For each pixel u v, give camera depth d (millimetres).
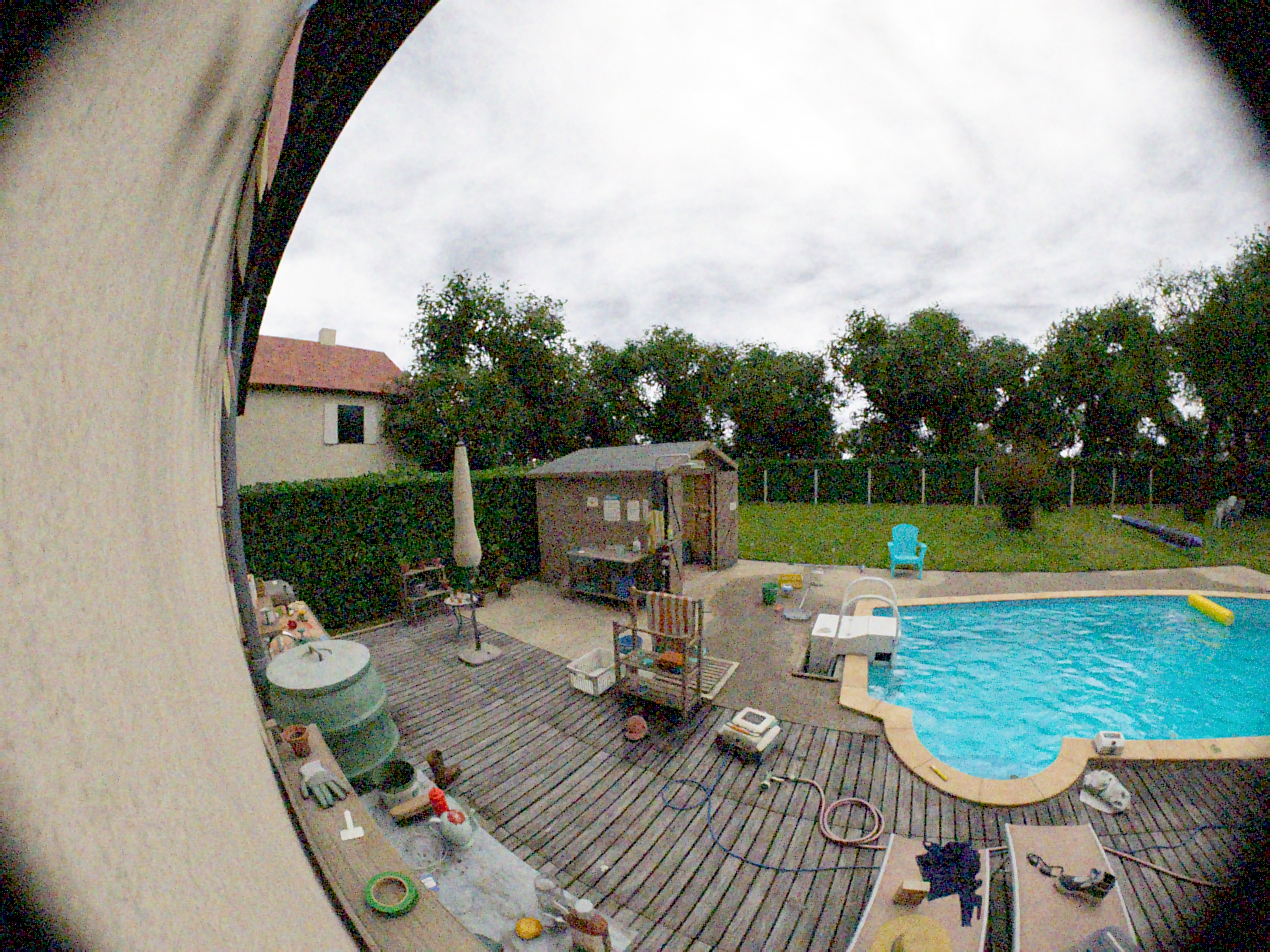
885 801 1594
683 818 1817
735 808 1878
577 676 3384
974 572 5327
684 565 7935
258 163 268
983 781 1375
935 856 881
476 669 3747
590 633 4766
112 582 106
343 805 642
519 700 3202
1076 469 10104
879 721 2407
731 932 992
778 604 5350
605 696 3294
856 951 595
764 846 1510
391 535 5213
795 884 1202
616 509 5972
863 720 2475
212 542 810
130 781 54
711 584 6576
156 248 139
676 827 1748
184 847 67
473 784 2077
